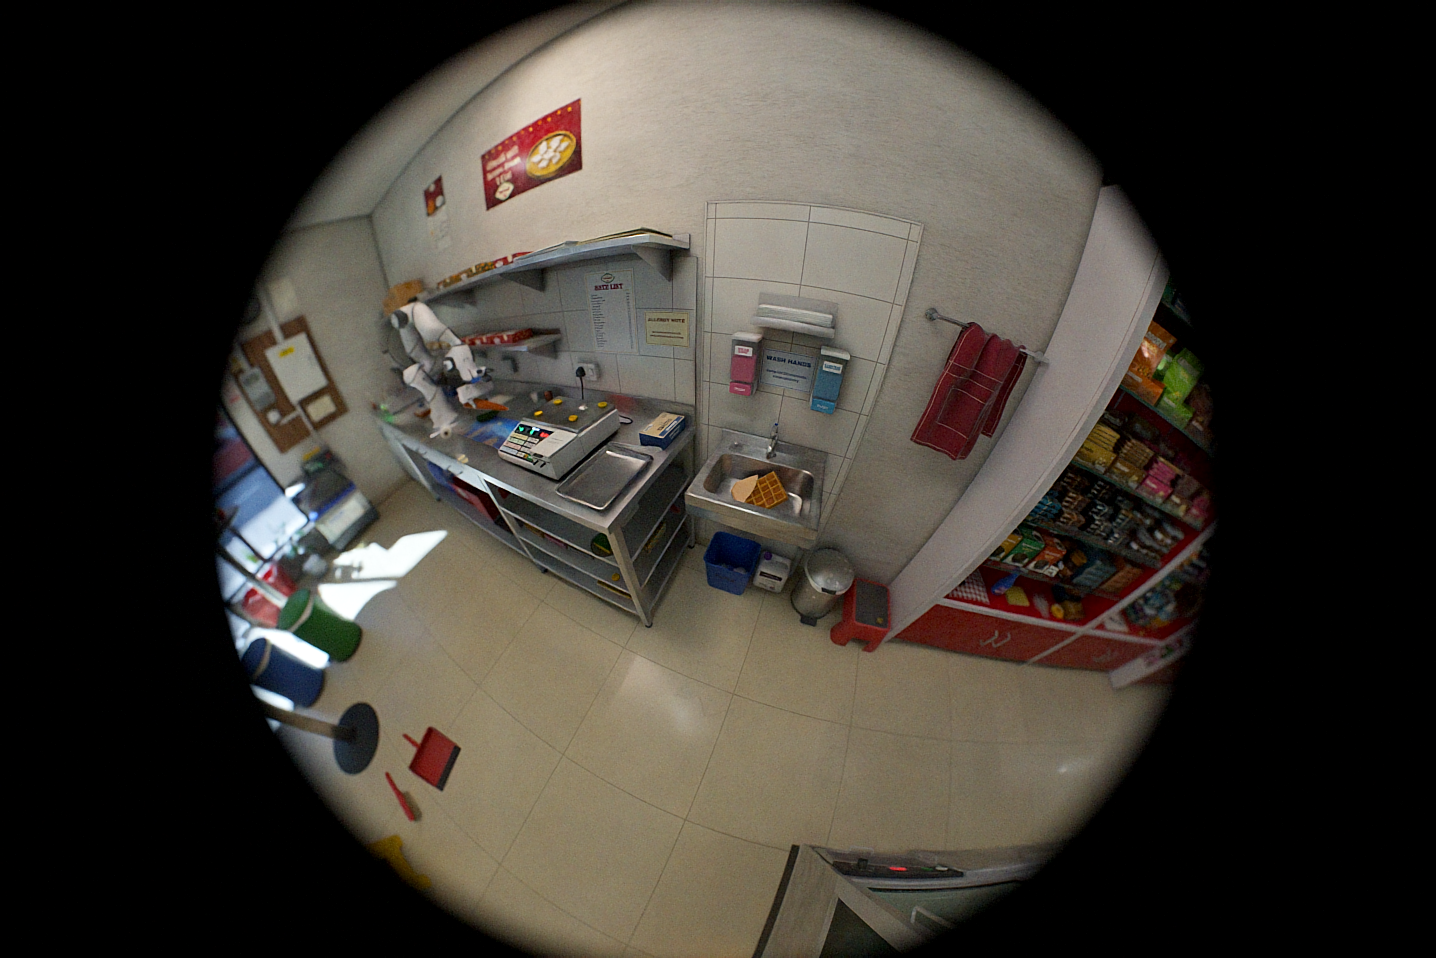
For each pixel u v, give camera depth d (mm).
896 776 782
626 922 353
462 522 1802
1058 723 716
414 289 1147
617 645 1285
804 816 708
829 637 1351
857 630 1208
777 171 546
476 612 1293
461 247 972
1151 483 344
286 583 808
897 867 346
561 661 1181
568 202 747
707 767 880
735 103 427
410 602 1231
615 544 873
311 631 625
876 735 943
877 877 316
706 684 1168
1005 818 476
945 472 933
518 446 968
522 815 609
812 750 925
